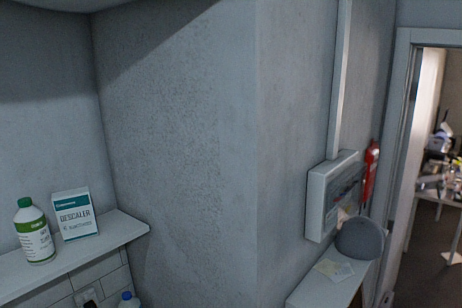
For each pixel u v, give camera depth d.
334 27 0.811
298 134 0.763
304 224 0.923
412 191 2.258
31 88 0.760
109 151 0.982
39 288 0.867
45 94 0.793
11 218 0.779
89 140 0.935
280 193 0.747
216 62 0.612
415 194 2.898
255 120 0.597
